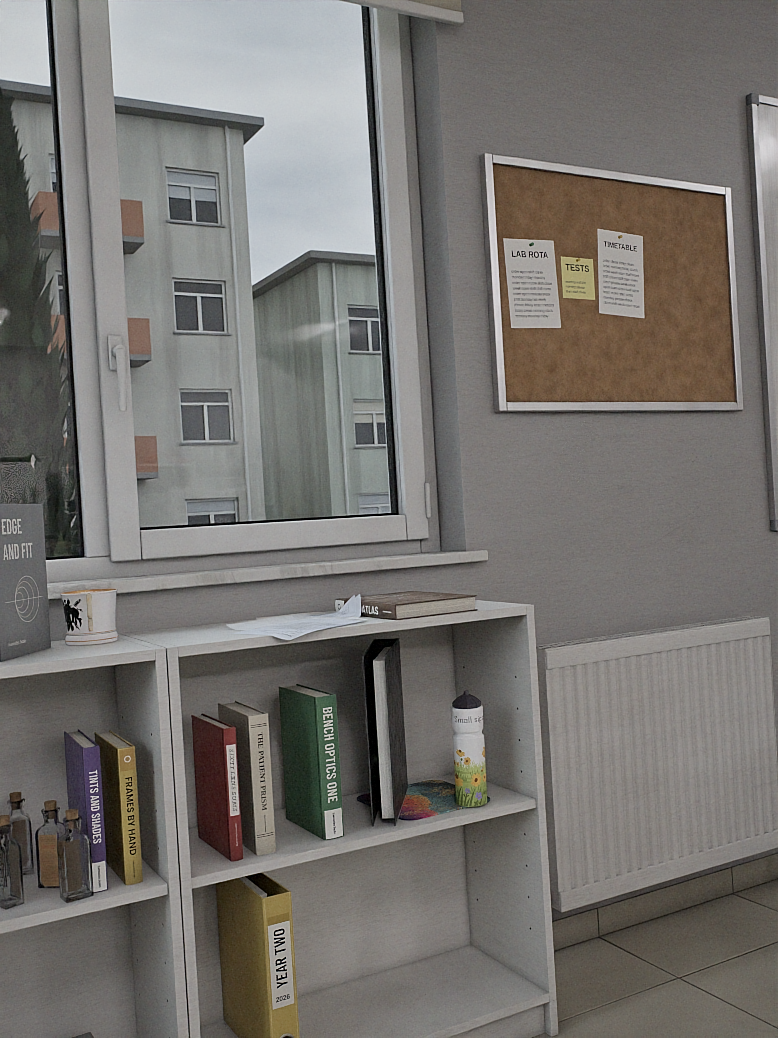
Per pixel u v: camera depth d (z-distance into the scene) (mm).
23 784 1825
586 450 2501
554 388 2441
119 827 1687
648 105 2628
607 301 2525
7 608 1635
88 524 2024
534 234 2424
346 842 1824
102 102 2036
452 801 2029
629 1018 2077
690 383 2655
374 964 2154
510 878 2119
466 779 1985
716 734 2553
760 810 2620
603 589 2516
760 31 2835
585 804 2347
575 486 2482
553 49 2483
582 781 2346
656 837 2448
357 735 2148
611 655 2394
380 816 1968
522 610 2014
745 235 2787
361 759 2151
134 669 1782
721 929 2476
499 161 2370
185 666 1973
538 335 2422
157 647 1680
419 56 2389
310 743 1872
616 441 2548
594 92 2542
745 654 2615
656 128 2639
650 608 2588
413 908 2202
